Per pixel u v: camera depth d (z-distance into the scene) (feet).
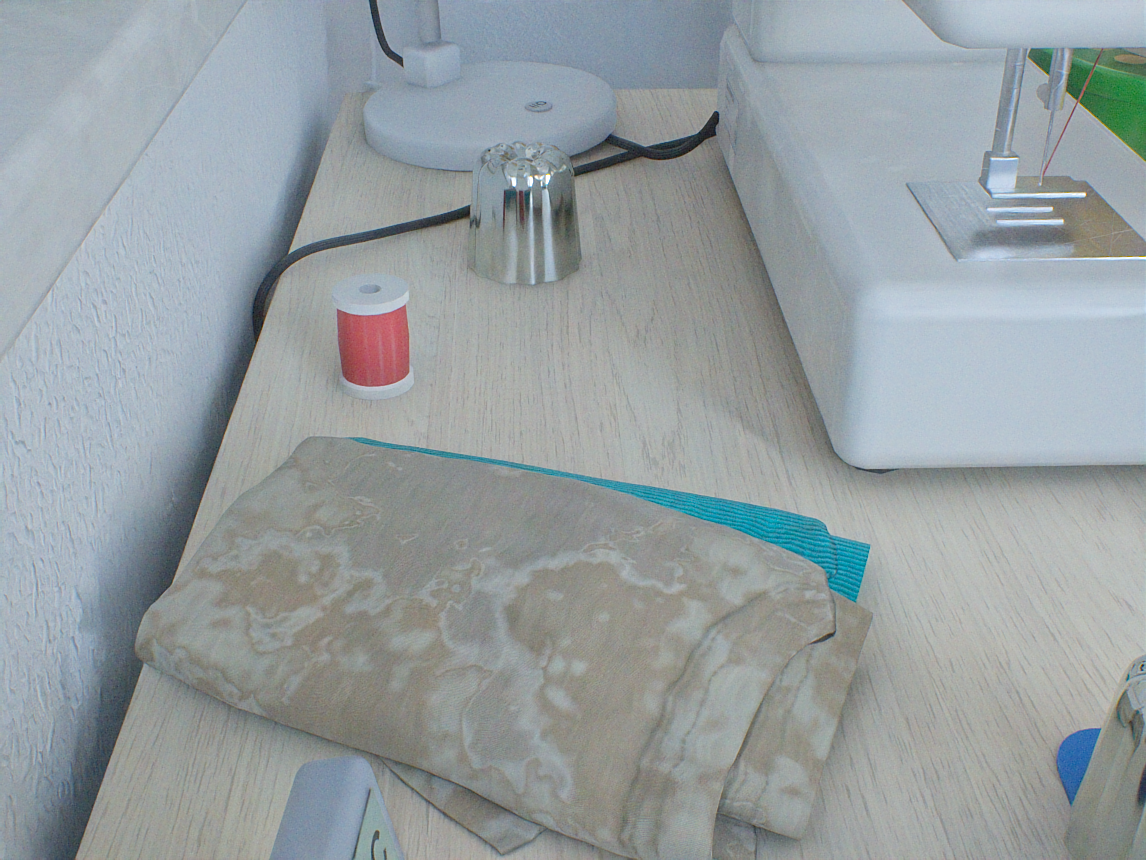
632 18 6.270
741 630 1.277
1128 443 1.612
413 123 2.633
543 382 1.878
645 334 2.002
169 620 1.304
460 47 6.312
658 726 1.207
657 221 2.369
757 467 1.693
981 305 1.527
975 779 1.243
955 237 1.636
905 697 1.336
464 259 2.232
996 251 1.601
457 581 1.313
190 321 1.855
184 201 1.832
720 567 1.335
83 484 1.400
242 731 1.296
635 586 1.297
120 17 1.187
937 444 1.605
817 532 1.467
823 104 2.082
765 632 1.281
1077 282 1.541
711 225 2.354
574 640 1.249
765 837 1.184
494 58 6.340
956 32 1.424
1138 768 1.062
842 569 1.451
